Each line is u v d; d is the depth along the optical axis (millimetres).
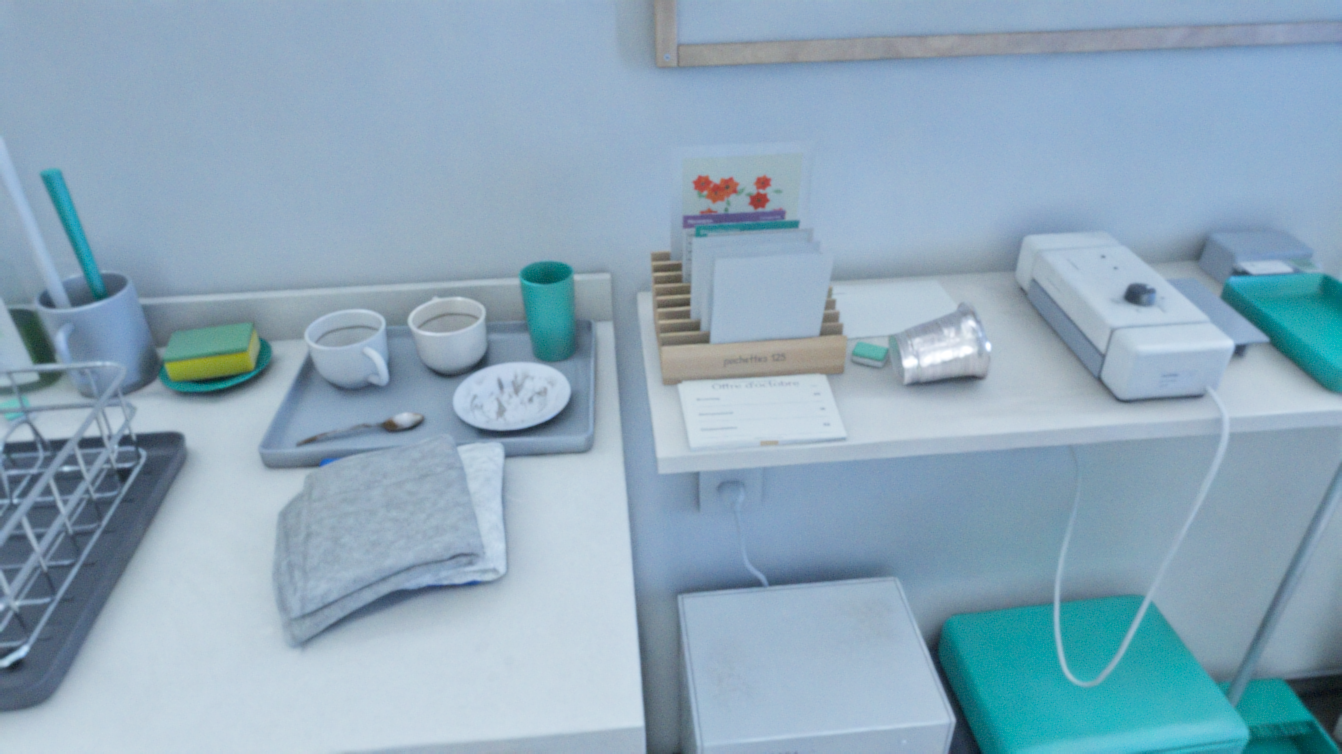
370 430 925
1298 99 1058
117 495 846
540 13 924
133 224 1002
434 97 959
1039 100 1028
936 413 896
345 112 959
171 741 635
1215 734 1246
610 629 714
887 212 1085
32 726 646
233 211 1005
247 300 1048
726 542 1355
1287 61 1032
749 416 885
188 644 705
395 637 709
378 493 780
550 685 671
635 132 1002
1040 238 1066
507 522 816
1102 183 1092
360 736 637
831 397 911
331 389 987
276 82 936
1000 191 1085
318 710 655
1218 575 1508
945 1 946
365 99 954
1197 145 1078
